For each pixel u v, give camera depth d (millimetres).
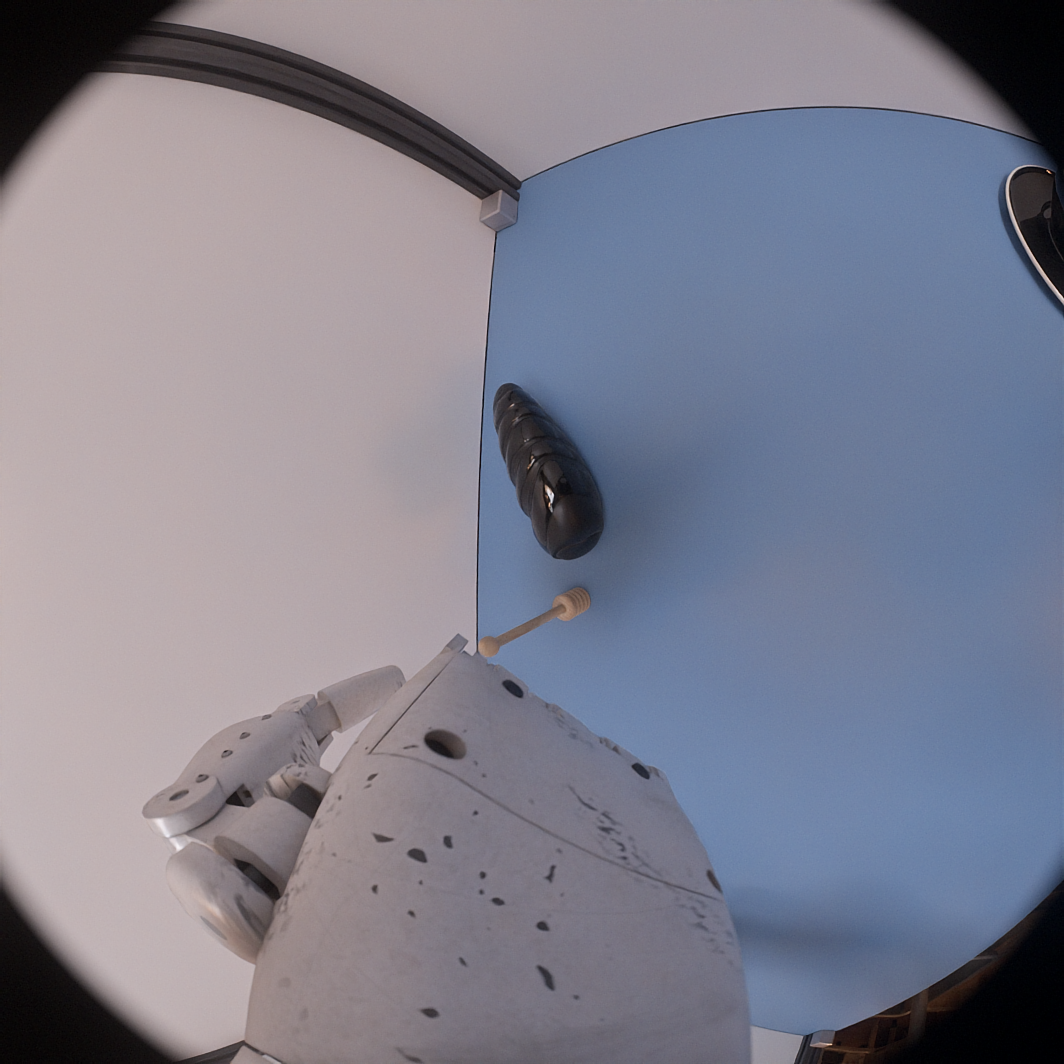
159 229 84
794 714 180
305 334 183
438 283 252
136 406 111
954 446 107
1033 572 73
